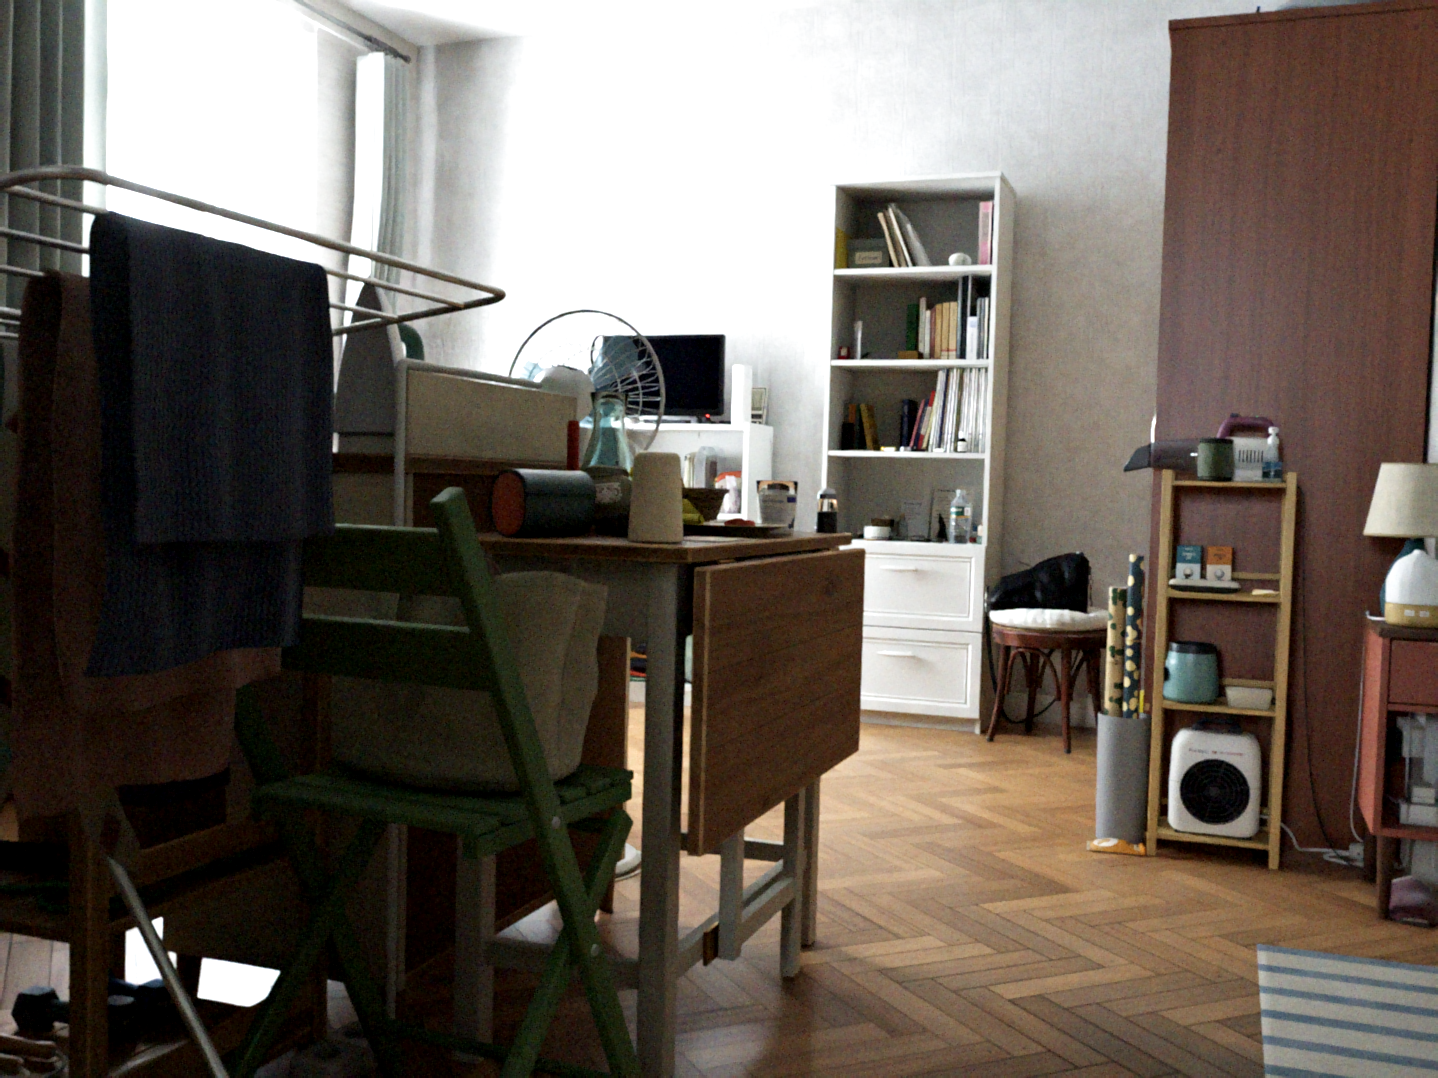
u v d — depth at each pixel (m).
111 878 1.532
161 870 1.604
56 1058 1.765
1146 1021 2.151
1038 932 2.576
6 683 1.109
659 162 5.408
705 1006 2.163
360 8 5.323
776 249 5.255
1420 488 2.814
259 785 1.624
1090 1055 2.014
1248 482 3.199
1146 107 4.776
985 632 4.721
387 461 1.891
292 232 0.930
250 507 0.958
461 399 2.007
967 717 4.693
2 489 1.116
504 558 1.890
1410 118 3.126
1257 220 3.244
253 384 0.955
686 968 1.913
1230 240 3.266
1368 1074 1.964
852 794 3.705
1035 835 3.313
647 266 5.440
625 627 1.831
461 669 1.394
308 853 1.683
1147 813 3.377
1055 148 4.886
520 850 2.252
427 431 1.926
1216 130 3.269
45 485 0.998
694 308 5.378
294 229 0.932
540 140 5.583
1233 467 3.156
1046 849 3.184
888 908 2.699
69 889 1.507
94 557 1.014
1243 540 3.279
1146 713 3.370
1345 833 3.225
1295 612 3.245
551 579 1.530
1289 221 3.221
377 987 1.941
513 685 1.379
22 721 0.987
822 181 5.183
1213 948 2.512
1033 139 4.911
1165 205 3.313
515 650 1.527
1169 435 3.329
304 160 5.045
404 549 1.340
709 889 2.793
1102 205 4.838
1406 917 2.687
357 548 1.367
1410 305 3.139
